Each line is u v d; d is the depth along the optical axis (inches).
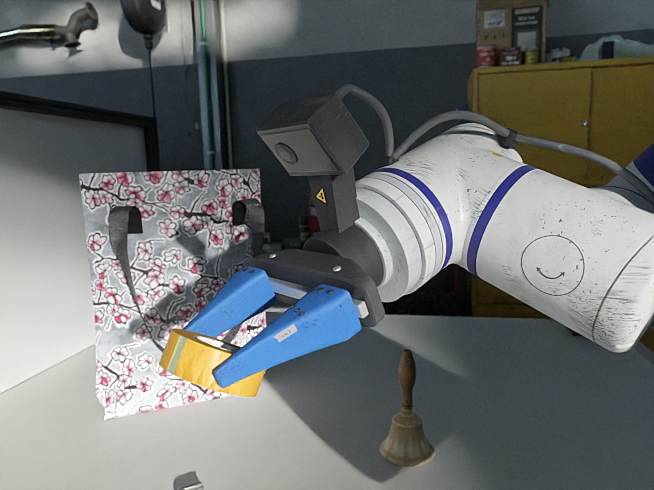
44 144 45.21
